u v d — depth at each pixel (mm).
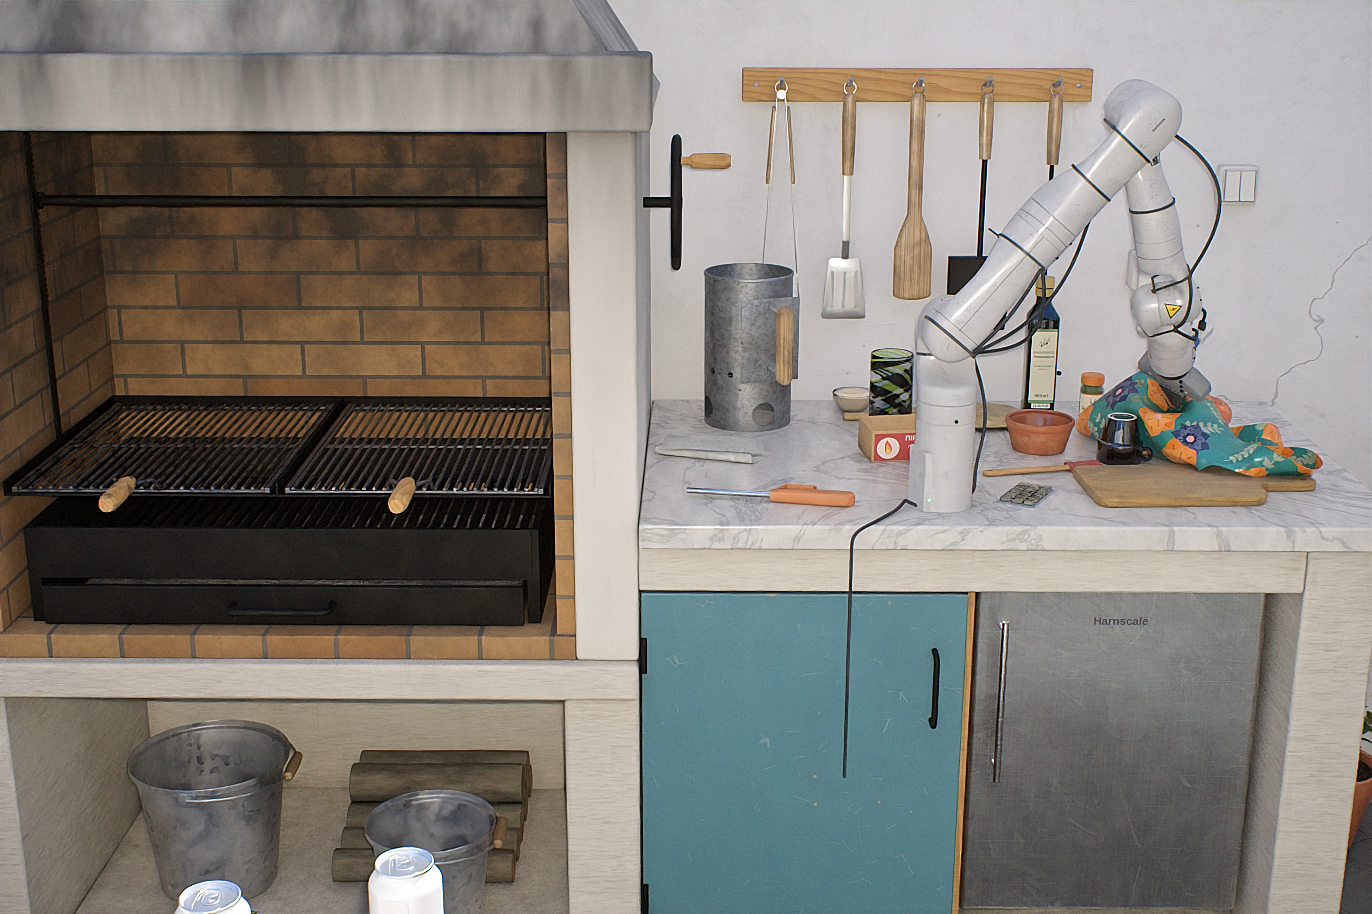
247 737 3251
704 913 2876
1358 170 3219
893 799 2811
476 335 3231
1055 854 2951
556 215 2542
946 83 3155
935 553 2682
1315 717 2758
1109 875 2963
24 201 2822
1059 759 2899
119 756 3325
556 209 2540
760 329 3051
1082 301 3296
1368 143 3204
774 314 3052
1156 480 2808
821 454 3000
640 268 2739
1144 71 3169
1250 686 2857
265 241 3182
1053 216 2553
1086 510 2711
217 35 2509
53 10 2520
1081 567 2686
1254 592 2698
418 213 3165
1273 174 3223
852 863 2846
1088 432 3076
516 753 3423
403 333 3231
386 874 1543
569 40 2504
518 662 2737
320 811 3443
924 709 2764
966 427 2666
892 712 2766
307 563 2759
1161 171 2625
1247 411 3274
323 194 3156
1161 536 2639
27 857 2872
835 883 2857
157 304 3219
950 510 2697
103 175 3149
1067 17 3142
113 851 3293
